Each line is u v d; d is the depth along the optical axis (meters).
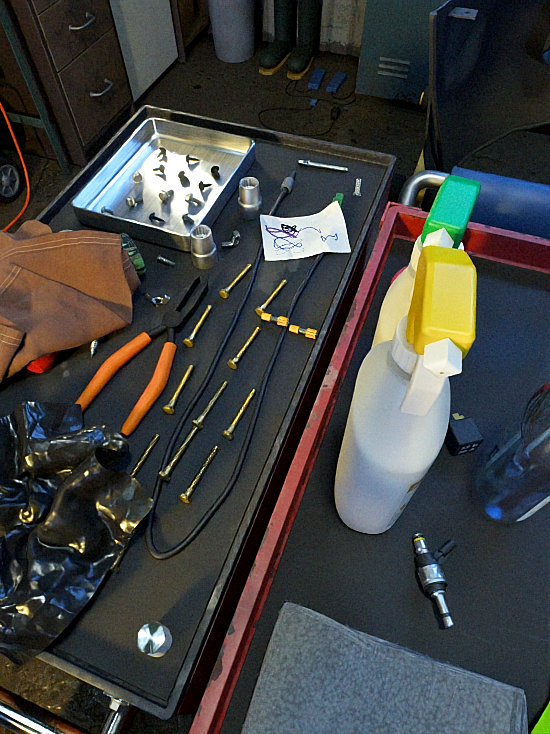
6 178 1.918
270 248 0.614
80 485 0.382
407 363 0.290
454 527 0.449
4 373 0.490
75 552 0.397
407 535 0.446
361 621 0.409
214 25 2.468
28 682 1.092
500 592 0.419
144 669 0.372
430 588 0.406
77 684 1.088
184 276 0.593
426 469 0.332
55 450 0.434
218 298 0.573
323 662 0.366
